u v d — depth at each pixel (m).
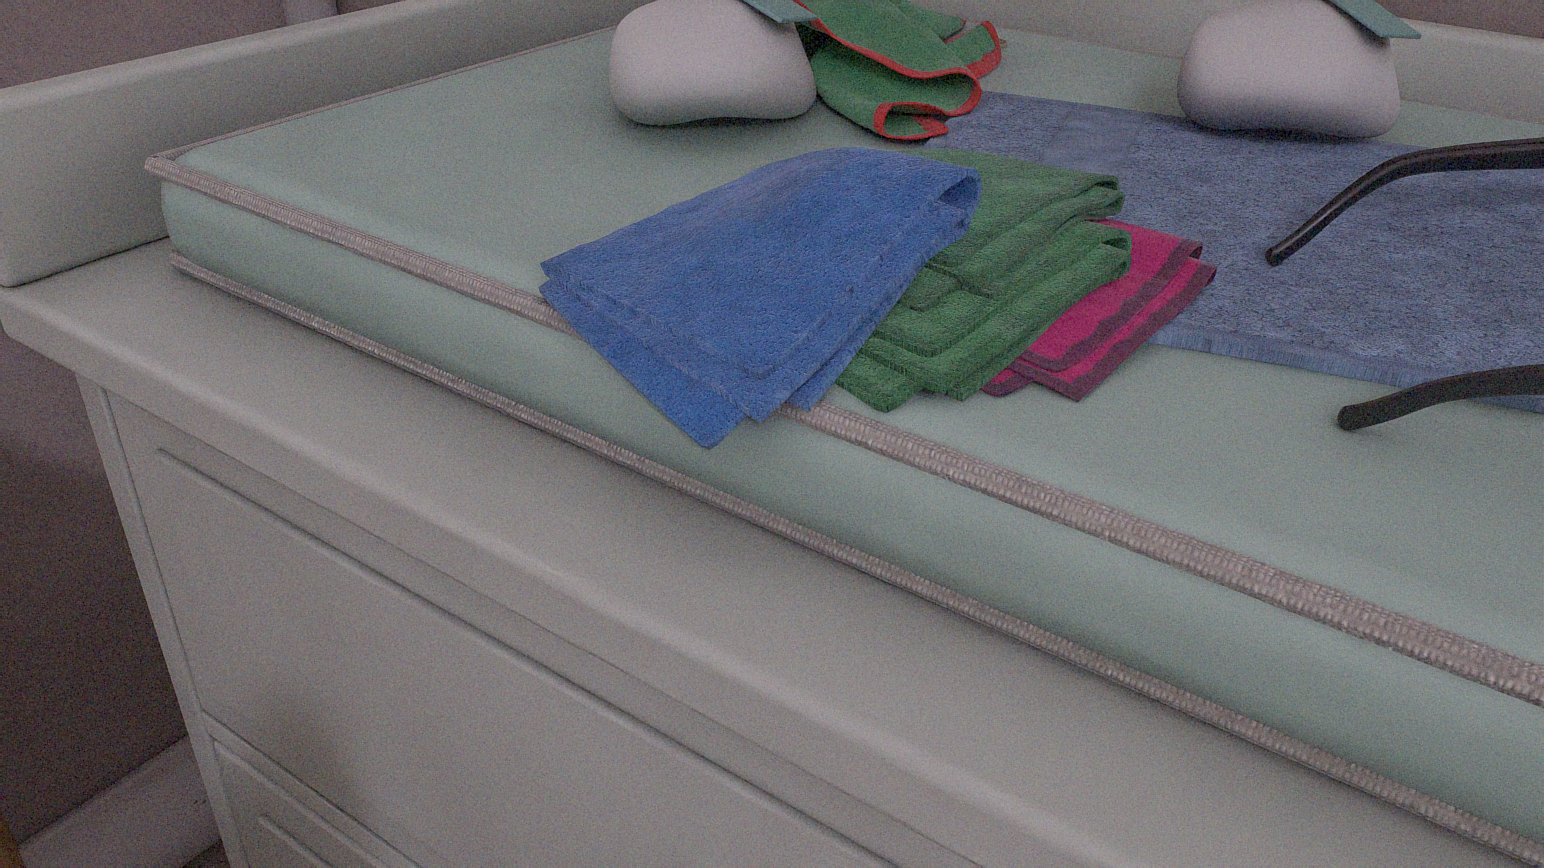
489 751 0.416
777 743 0.301
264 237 0.427
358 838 0.534
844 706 0.289
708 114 0.472
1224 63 0.456
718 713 0.310
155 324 0.445
